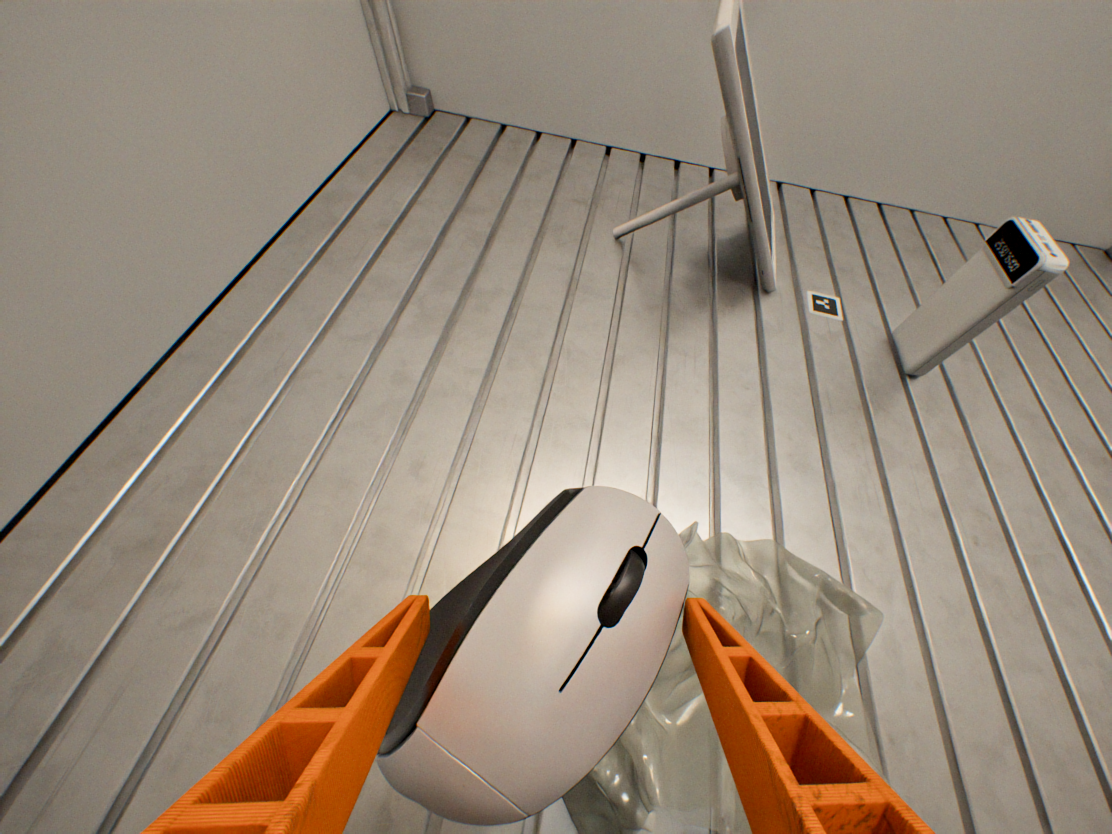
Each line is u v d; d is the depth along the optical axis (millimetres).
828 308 494
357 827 221
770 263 461
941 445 408
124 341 320
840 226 593
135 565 270
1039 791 270
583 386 390
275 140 420
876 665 295
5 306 253
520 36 530
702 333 446
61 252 274
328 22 460
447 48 551
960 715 286
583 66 547
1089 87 496
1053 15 451
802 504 355
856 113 549
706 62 526
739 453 373
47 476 288
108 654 251
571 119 603
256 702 242
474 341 401
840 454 387
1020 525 371
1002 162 573
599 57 537
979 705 290
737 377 420
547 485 334
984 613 326
